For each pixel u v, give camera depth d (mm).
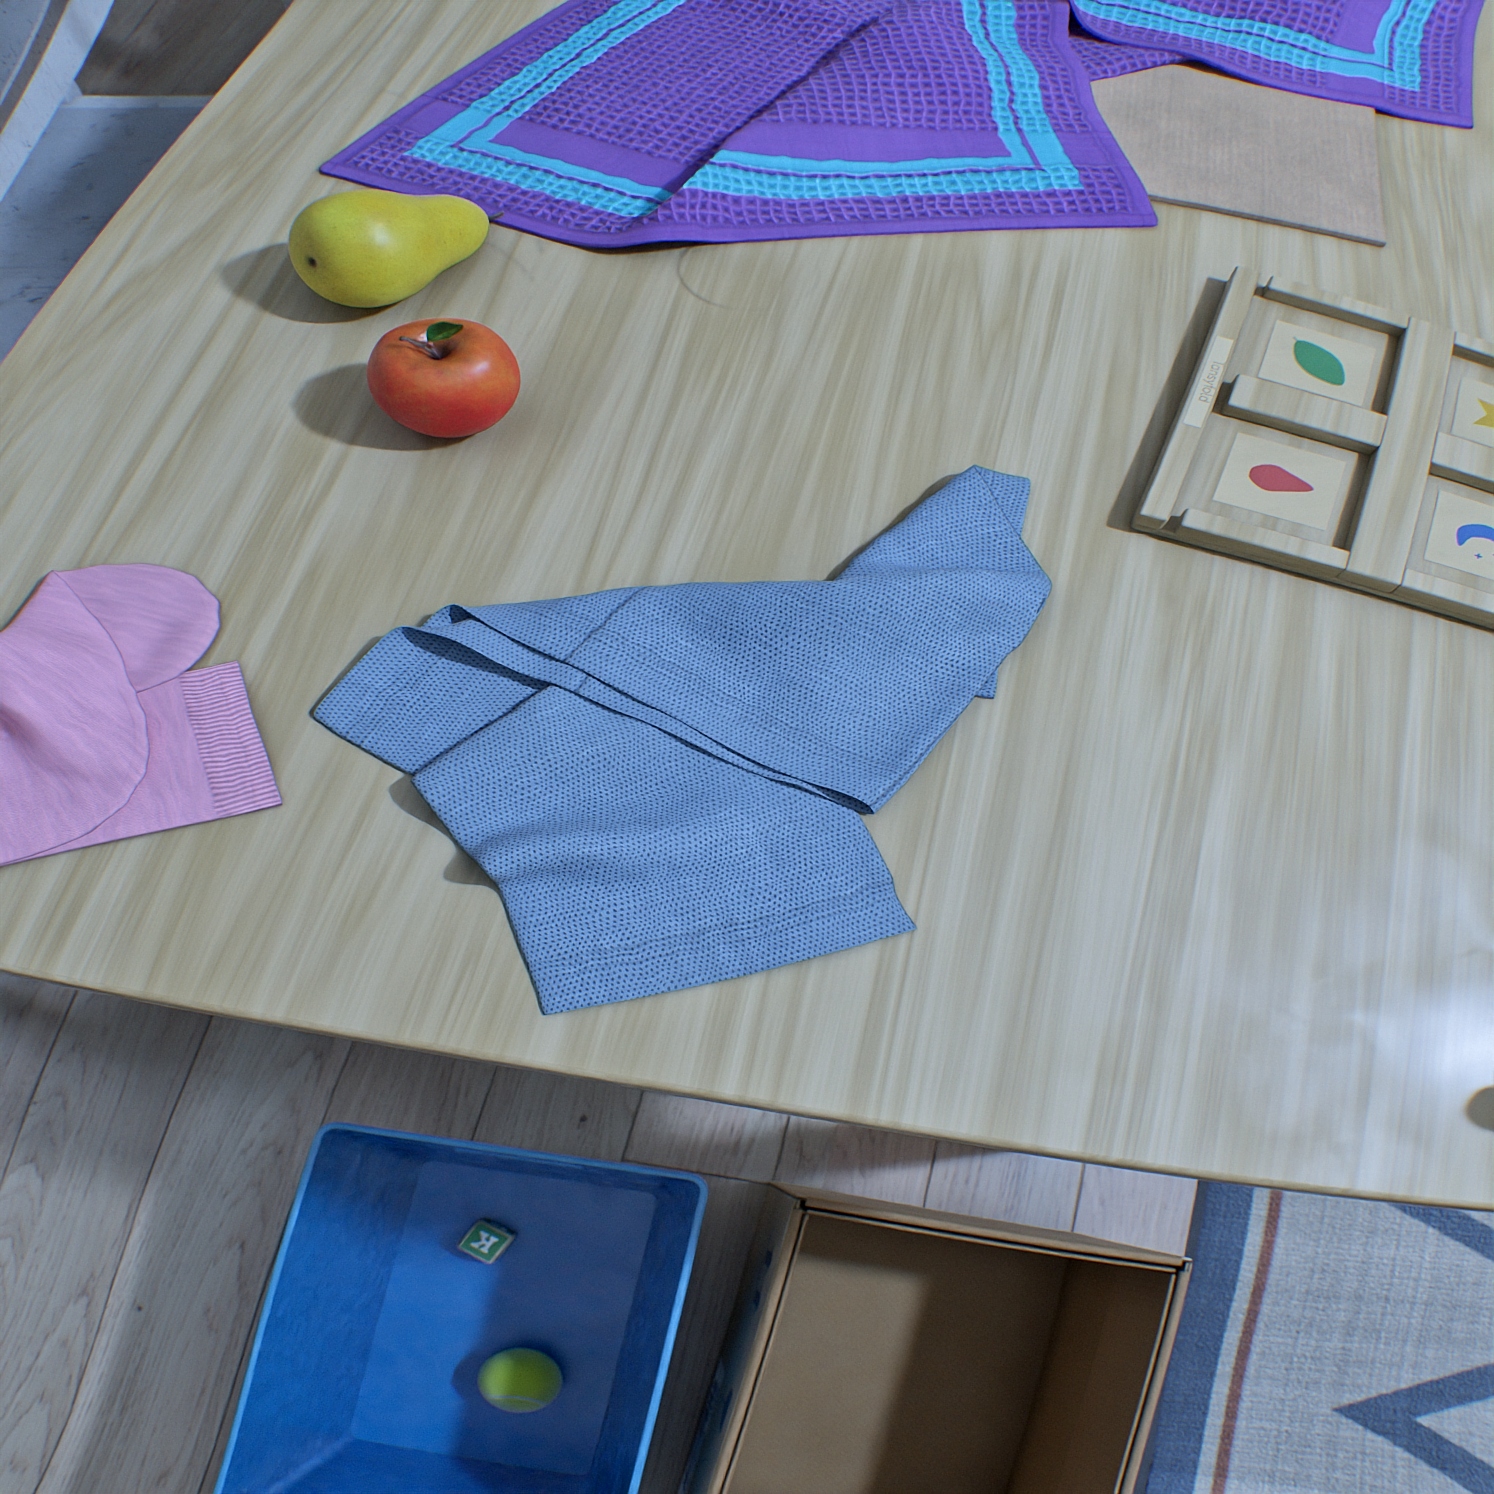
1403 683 540
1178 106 689
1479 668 544
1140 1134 459
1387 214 665
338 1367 988
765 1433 1042
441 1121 1147
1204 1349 1078
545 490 565
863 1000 476
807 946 480
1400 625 552
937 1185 1138
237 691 515
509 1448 1029
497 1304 1081
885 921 487
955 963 483
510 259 622
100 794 494
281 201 636
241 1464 817
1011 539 554
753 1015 473
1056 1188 1140
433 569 547
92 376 585
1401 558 548
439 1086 1160
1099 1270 1024
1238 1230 1123
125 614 530
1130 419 593
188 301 606
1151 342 613
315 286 577
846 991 478
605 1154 1140
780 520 563
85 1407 1027
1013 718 527
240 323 600
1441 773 523
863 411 589
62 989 1184
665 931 482
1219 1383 1065
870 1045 470
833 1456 1034
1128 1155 456
